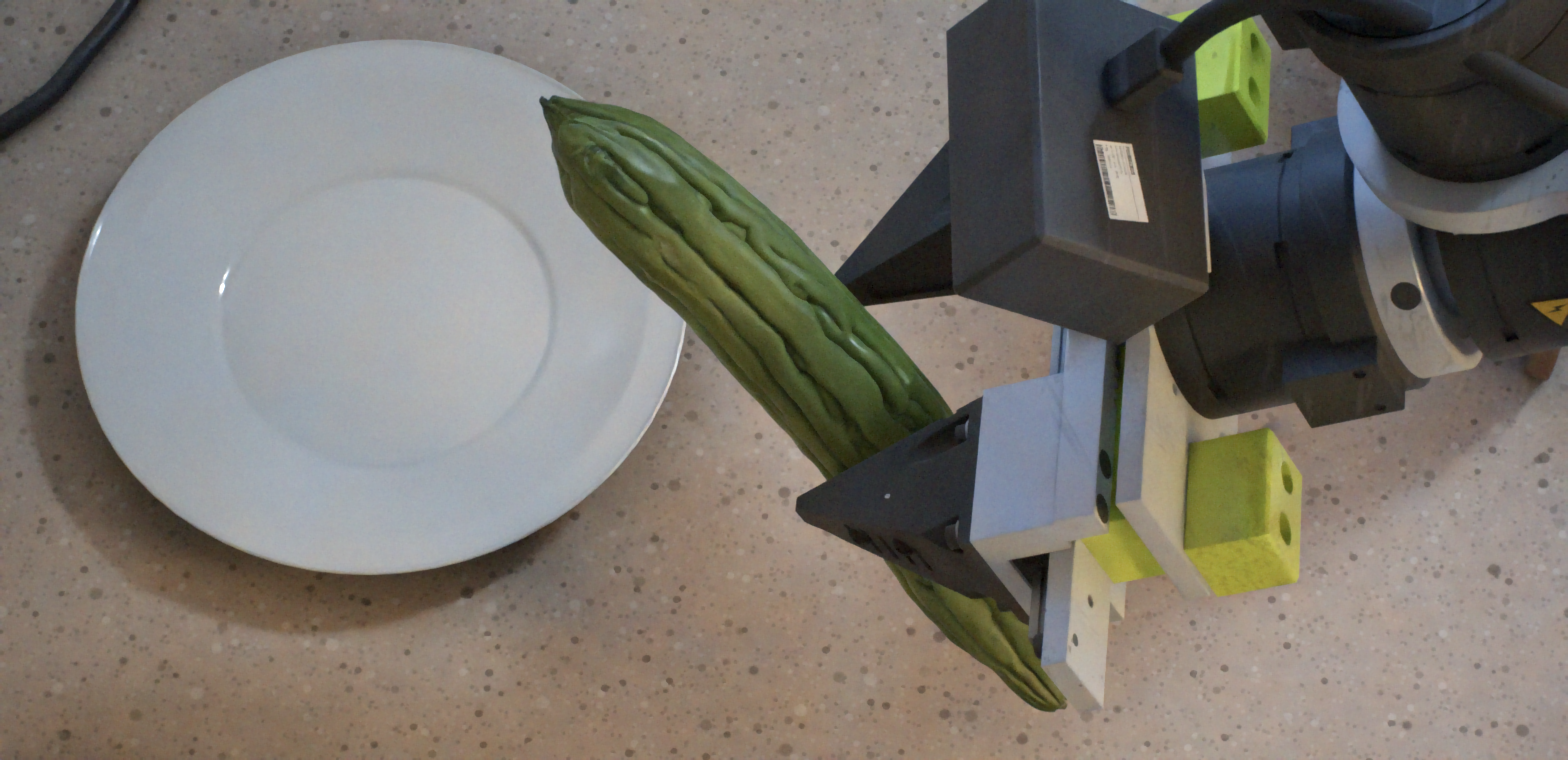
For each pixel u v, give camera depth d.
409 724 0.987
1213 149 0.880
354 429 1.022
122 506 1.018
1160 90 0.784
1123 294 0.788
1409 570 1.009
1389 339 0.823
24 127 1.075
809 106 1.079
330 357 1.032
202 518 0.996
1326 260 0.819
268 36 1.090
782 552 1.011
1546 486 1.021
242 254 1.047
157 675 0.994
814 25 1.092
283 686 0.993
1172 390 0.842
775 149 1.072
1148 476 0.817
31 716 0.988
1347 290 0.818
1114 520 0.822
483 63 1.065
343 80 1.063
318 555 0.992
